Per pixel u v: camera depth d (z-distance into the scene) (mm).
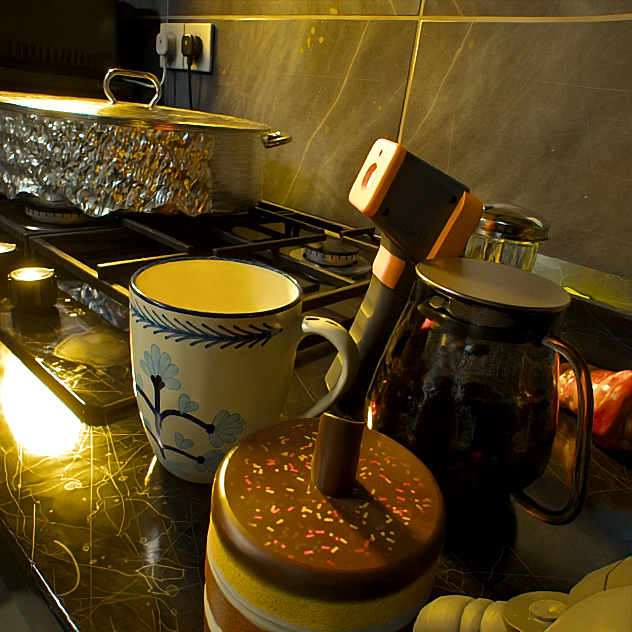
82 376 354
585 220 619
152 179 601
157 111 679
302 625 154
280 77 889
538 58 617
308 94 857
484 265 301
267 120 929
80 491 267
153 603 214
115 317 447
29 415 319
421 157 745
